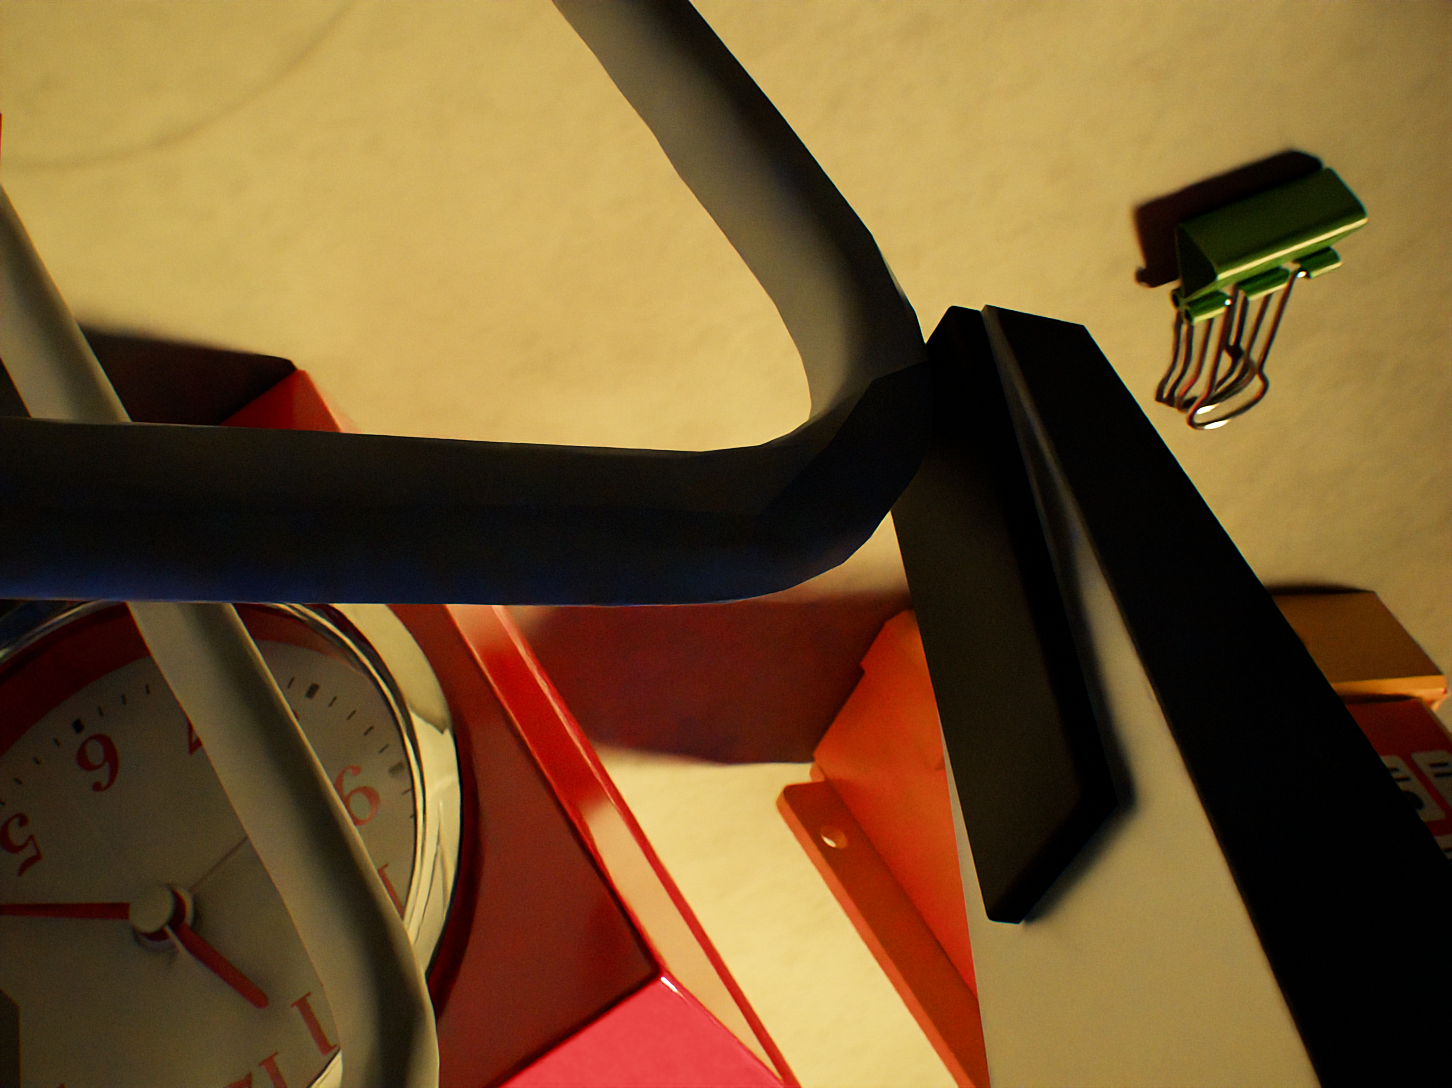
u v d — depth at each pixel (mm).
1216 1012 125
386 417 352
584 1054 290
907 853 436
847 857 437
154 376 329
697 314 367
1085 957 136
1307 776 134
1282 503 470
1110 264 402
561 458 128
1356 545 492
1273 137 400
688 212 353
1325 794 133
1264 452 456
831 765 449
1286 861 128
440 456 123
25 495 107
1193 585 143
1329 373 450
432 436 359
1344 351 447
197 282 322
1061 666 140
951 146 368
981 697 145
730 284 366
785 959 495
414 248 335
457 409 358
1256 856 128
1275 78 391
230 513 113
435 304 343
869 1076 543
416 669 308
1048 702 139
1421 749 478
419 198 330
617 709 419
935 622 151
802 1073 529
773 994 502
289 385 336
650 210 350
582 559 127
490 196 335
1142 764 134
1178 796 131
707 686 426
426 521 120
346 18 306
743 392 382
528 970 291
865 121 357
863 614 433
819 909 489
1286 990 122
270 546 115
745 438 389
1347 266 431
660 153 344
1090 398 153
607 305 358
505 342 353
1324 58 393
